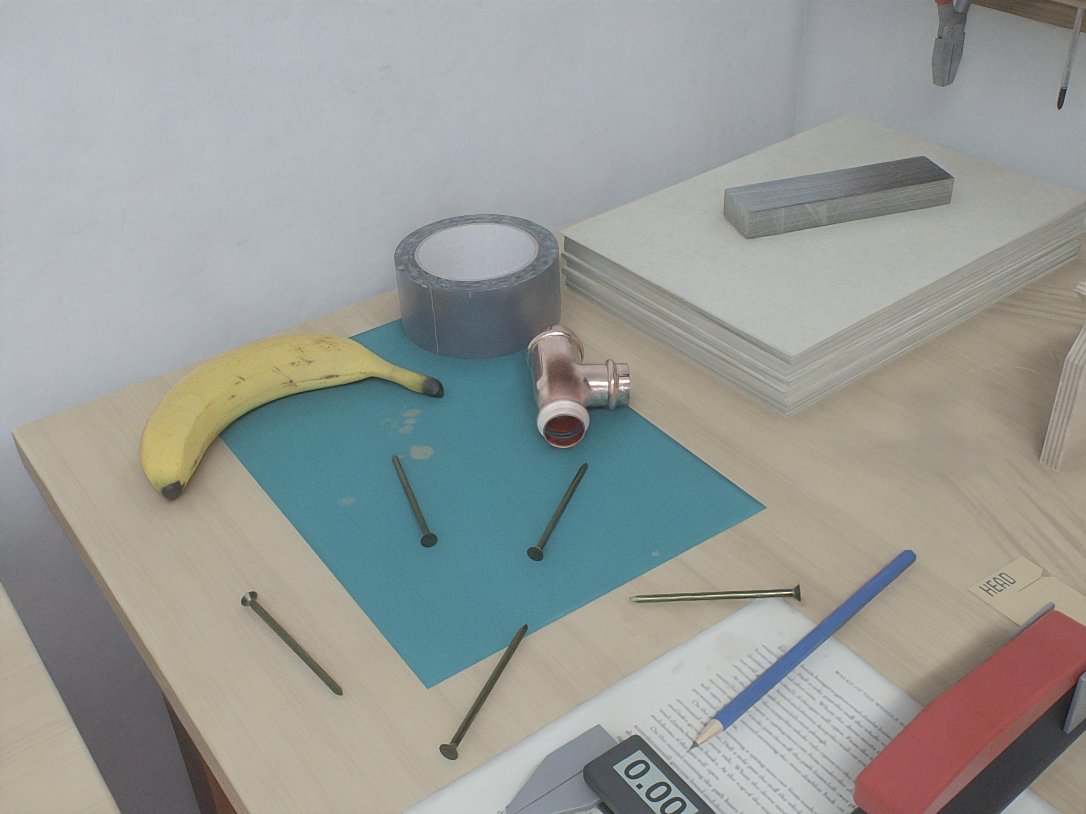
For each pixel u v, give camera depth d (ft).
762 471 2.189
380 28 2.598
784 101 3.459
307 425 2.363
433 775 1.670
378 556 2.041
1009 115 2.937
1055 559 1.972
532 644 1.863
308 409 2.408
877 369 2.444
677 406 2.366
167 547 2.084
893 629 1.859
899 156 2.920
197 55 2.390
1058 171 2.884
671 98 3.193
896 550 2.004
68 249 2.414
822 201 2.598
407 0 2.606
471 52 2.761
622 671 1.810
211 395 2.286
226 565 2.040
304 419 2.380
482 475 2.211
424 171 2.833
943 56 2.819
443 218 2.928
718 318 2.354
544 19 2.839
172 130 2.428
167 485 2.130
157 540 2.100
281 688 1.811
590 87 3.014
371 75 2.636
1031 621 1.684
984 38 2.916
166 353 2.649
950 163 2.876
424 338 2.551
